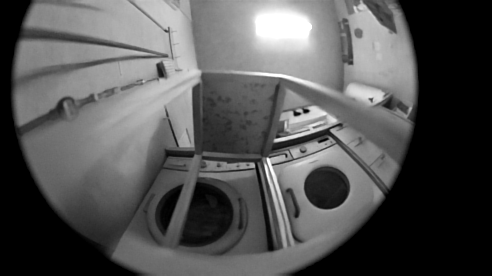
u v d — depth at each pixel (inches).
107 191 9.27
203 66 88.11
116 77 18.20
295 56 78.65
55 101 5.87
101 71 14.62
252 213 11.73
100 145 2.45
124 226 7.23
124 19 19.41
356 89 49.70
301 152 21.50
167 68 34.74
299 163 17.64
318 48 73.93
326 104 6.89
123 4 18.09
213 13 78.13
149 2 28.43
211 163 25.70
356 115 3.88
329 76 77.53
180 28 56.00
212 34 82.04
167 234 5.93
